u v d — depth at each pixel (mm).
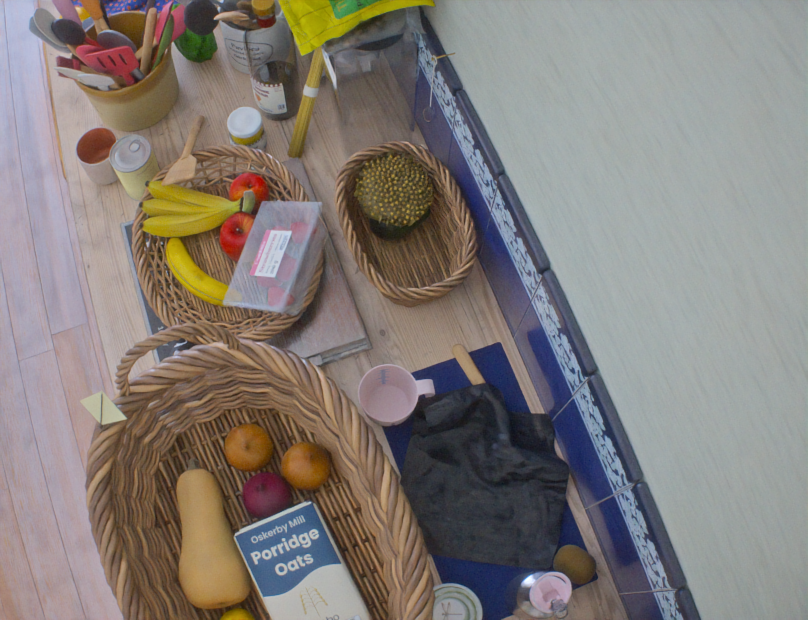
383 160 1332
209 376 1182
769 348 619
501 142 1107
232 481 1241
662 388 854
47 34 1294
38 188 2425
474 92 1143
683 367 789
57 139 1570
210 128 1481
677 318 770
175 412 1207
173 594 1142
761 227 580
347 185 1352
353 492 1227
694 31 574
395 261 1383
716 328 699
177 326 1045
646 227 775
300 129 1417
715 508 800
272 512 1170
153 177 1382
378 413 1288
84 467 2118
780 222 553
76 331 2258
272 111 1446
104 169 1384
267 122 1486
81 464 2120
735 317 660
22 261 2335
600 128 799
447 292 1324
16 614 1958
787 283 567
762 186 561
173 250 1298
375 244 1396
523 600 1075
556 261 1056
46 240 2361
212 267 1328
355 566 1198
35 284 2308
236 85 1516
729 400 712
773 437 648
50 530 2050
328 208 1424
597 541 1225
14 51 2628
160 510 1224
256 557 1115
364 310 1358
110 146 1454
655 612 1048
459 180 1345
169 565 1190
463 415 1246
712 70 571
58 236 2366
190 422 1261
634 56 679
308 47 1095
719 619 856
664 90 652
